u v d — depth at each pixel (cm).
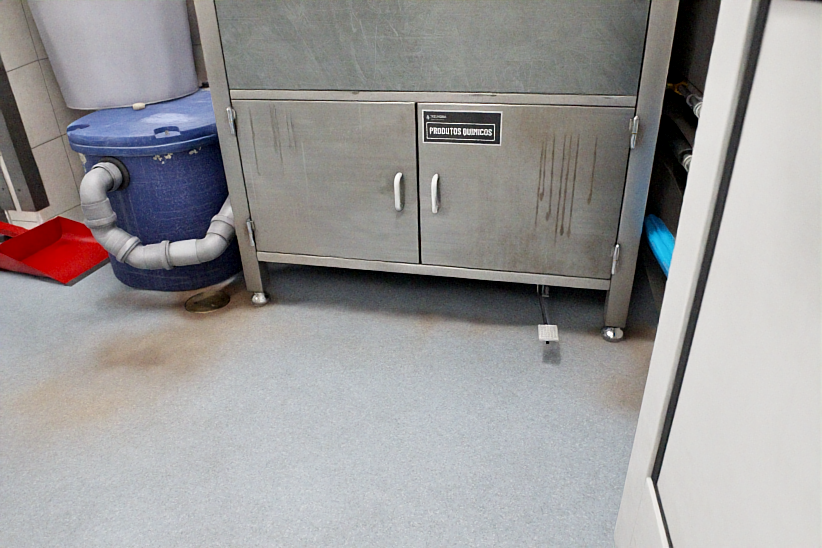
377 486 83.8
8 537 77.2
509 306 126.8
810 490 30.0
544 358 109.8
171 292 136.8
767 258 36.5
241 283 139.7
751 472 37.1
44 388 105.8
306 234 118.3
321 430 94.4
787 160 34.4
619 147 96.1
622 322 111.2
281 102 106.1
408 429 94.0
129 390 104.7
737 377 40.2
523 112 97.1
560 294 130.7
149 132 118.9
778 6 36.3
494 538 75.5
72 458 90.1
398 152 105.5
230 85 106.8
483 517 78.5
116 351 115.8
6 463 89.3
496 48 93.3
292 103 105.7
